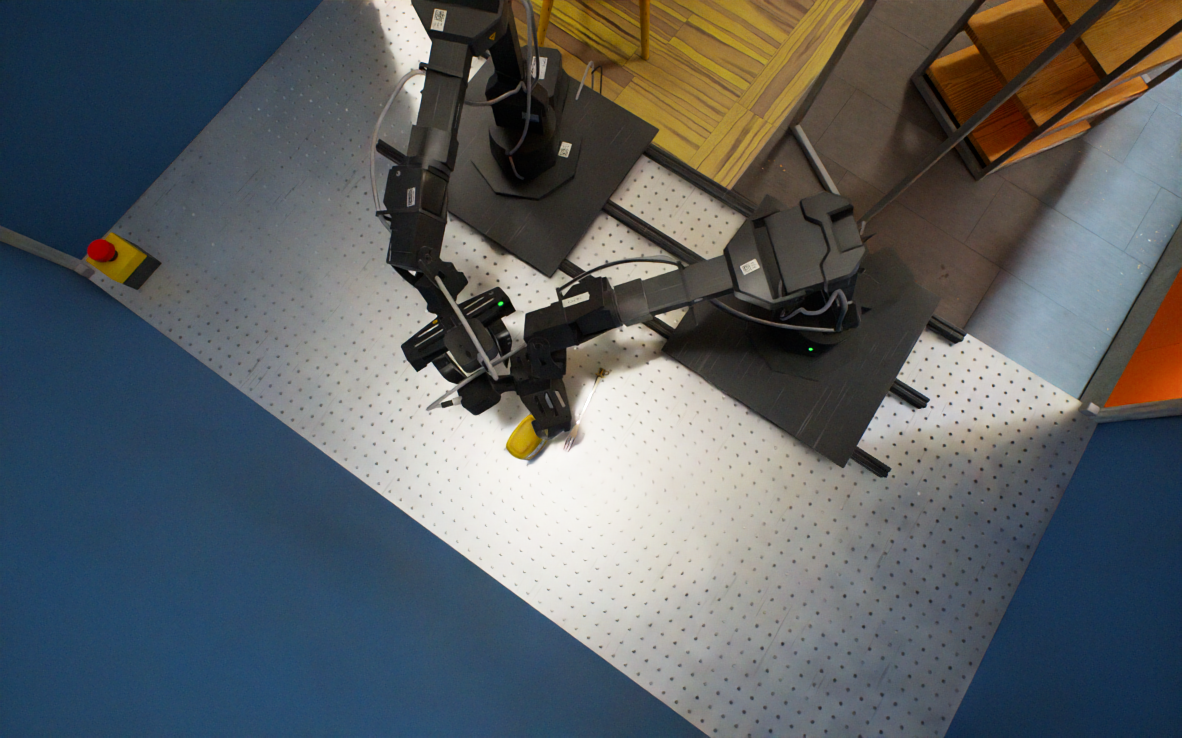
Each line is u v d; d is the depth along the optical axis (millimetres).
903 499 875
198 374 837
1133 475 785
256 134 1004
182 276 948
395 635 479
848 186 1882
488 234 937
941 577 851
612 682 746
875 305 856
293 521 563
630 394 908
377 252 958
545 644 713
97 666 263
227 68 979
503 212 945
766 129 1926
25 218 843
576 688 640
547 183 947
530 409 665
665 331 909
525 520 866
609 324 591
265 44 1014
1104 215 1863
